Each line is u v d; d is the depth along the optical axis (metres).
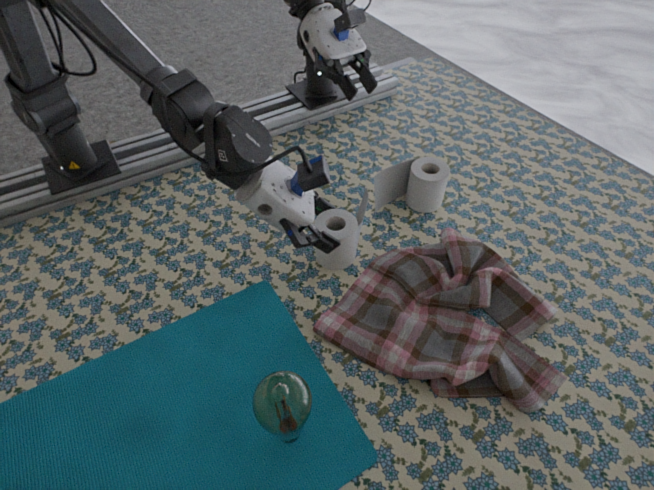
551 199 0.822
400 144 0.951
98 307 0.674
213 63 2.850
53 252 0.753
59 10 0.475
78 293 0.693
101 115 2.438
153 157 0.867
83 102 2.533
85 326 0.652
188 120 0.521
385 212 0.806
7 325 0.656
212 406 0.562
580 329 0.634
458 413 0.555
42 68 0.677
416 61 1.213
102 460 0.522
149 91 0.515
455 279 0.646
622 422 0.546
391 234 0.768
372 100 1.066
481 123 0.999
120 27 0.517
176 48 3.006
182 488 0.500
